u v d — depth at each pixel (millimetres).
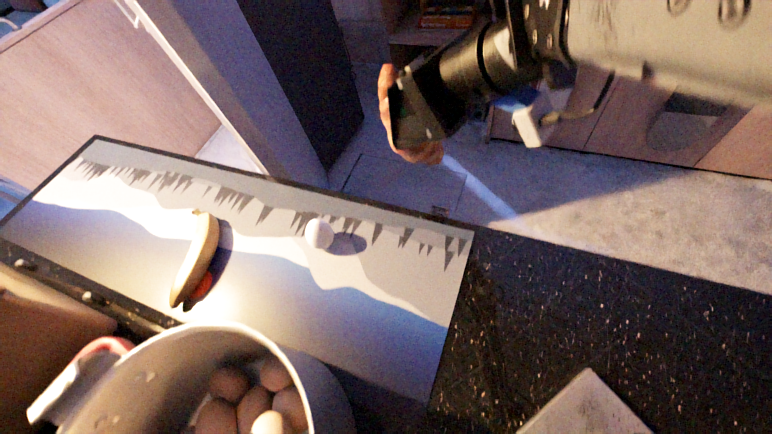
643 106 1283
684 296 401
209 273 524
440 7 1616
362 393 397
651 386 358
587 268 438
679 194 1424
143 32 1644
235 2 995
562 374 377
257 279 505
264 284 498
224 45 757
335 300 466
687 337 377
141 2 544
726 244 1280
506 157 1679
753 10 77
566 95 1304
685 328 383
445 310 435
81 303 524
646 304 403
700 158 1382
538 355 391
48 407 259
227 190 619
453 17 1547
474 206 1553
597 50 131
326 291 476
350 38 2207
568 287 428
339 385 387
